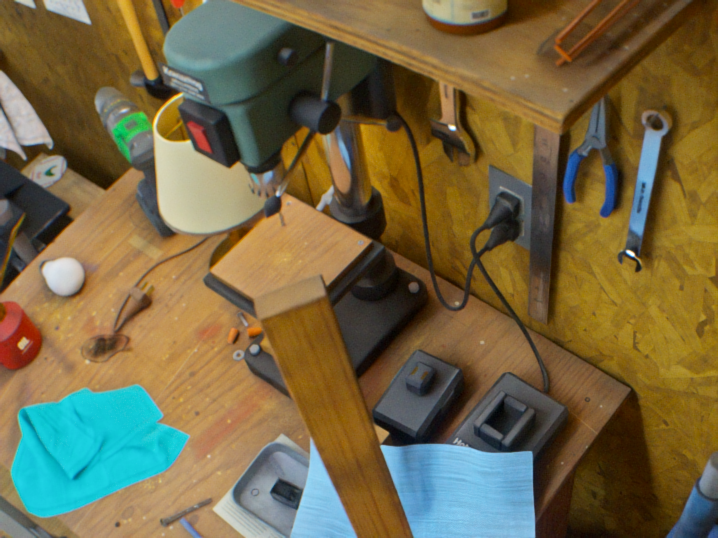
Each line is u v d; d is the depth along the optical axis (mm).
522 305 1129
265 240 954
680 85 670
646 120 705
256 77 651
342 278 949
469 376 1126
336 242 954
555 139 799
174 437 1076
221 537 1027
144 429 1074
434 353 1138
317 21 546
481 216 1012
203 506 1042
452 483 1043
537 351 1116
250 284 929
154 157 1021
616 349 1081
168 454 1061
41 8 1182
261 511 1036
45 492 1031
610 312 1021
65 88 1413
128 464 1059
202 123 685
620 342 1062
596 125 740
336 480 538
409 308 1133
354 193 954
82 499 1037
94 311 1155
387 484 561
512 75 515
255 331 1133
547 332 1149
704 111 679
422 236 1132
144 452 1066
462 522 1043
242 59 626
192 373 1116
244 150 722
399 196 1080
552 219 911
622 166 798
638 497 1401
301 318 423
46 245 1492
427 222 1095
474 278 1145
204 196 958
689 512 591
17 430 1075
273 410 1097
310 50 686
